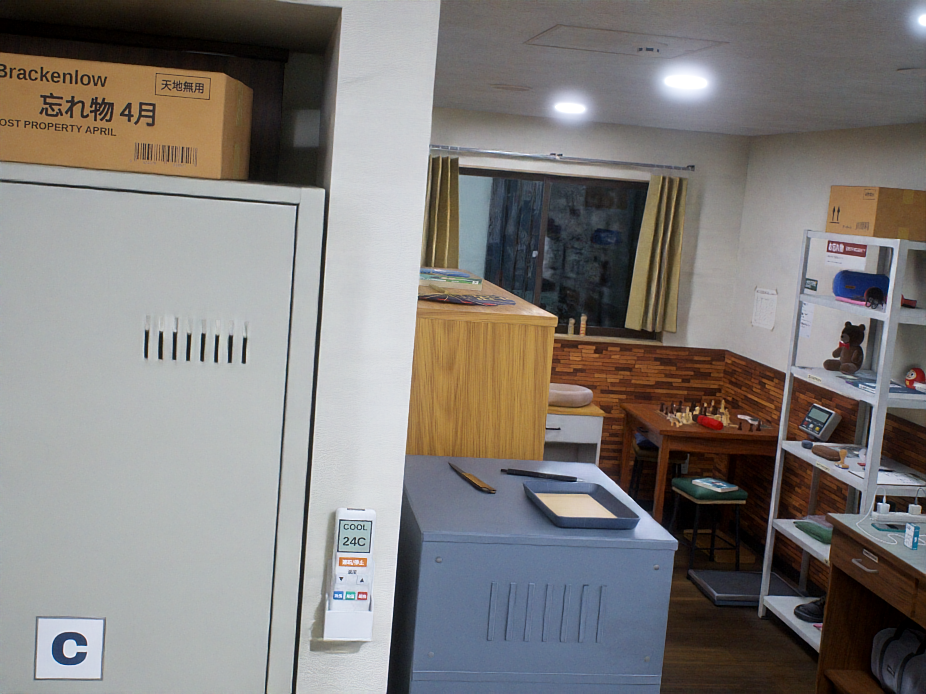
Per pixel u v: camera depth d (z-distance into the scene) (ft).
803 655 16.532
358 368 5.061
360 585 5.113
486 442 7.116
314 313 4.672
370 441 5.114
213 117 4.838
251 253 4.604
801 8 8.404
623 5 8.880
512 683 5.512
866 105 15.012
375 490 5.148
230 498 4.727
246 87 5.372
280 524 4.771
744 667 15.910
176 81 4.815
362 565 5.095
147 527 4.692
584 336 22.961
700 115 18.755
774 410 20.965
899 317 14.716
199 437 4.676
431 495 5.969
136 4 5.291
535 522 5.637
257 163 6.606
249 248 4.600
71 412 4.585
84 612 4.703
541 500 5.791
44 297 4.510
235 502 4.732
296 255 4.632
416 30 4.898
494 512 5.752
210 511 4.722
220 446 4.693
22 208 4.453
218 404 4.667
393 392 5.099
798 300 17.224
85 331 4.550
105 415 4.606
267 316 4.647
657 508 19.896
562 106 19.037
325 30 5.627
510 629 5.463
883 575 13.525
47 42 6.354
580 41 11.075
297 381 4.700
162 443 4.656
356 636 5.126
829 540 16.530
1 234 4.455
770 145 21.909
